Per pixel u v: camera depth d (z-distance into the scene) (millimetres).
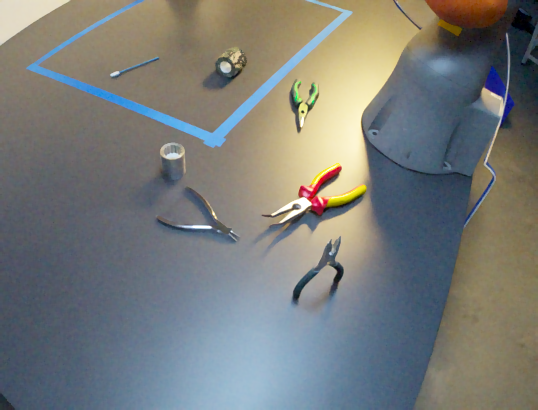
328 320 561
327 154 774
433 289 611
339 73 965
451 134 728
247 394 483
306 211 680
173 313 540
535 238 1879
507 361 1433
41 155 690
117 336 506
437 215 710
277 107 847
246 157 743
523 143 2402
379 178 750
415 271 629
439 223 699
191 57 939
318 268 535
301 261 618
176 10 1105
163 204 654
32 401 421
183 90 851
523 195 2074
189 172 704
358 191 698
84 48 937
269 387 492
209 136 767
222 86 874
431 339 556
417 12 1329
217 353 513
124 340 505
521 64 3261
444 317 1546
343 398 492
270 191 698
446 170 774
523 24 3953
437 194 744
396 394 500
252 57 965
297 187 711
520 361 1434
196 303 554
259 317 553
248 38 1026
